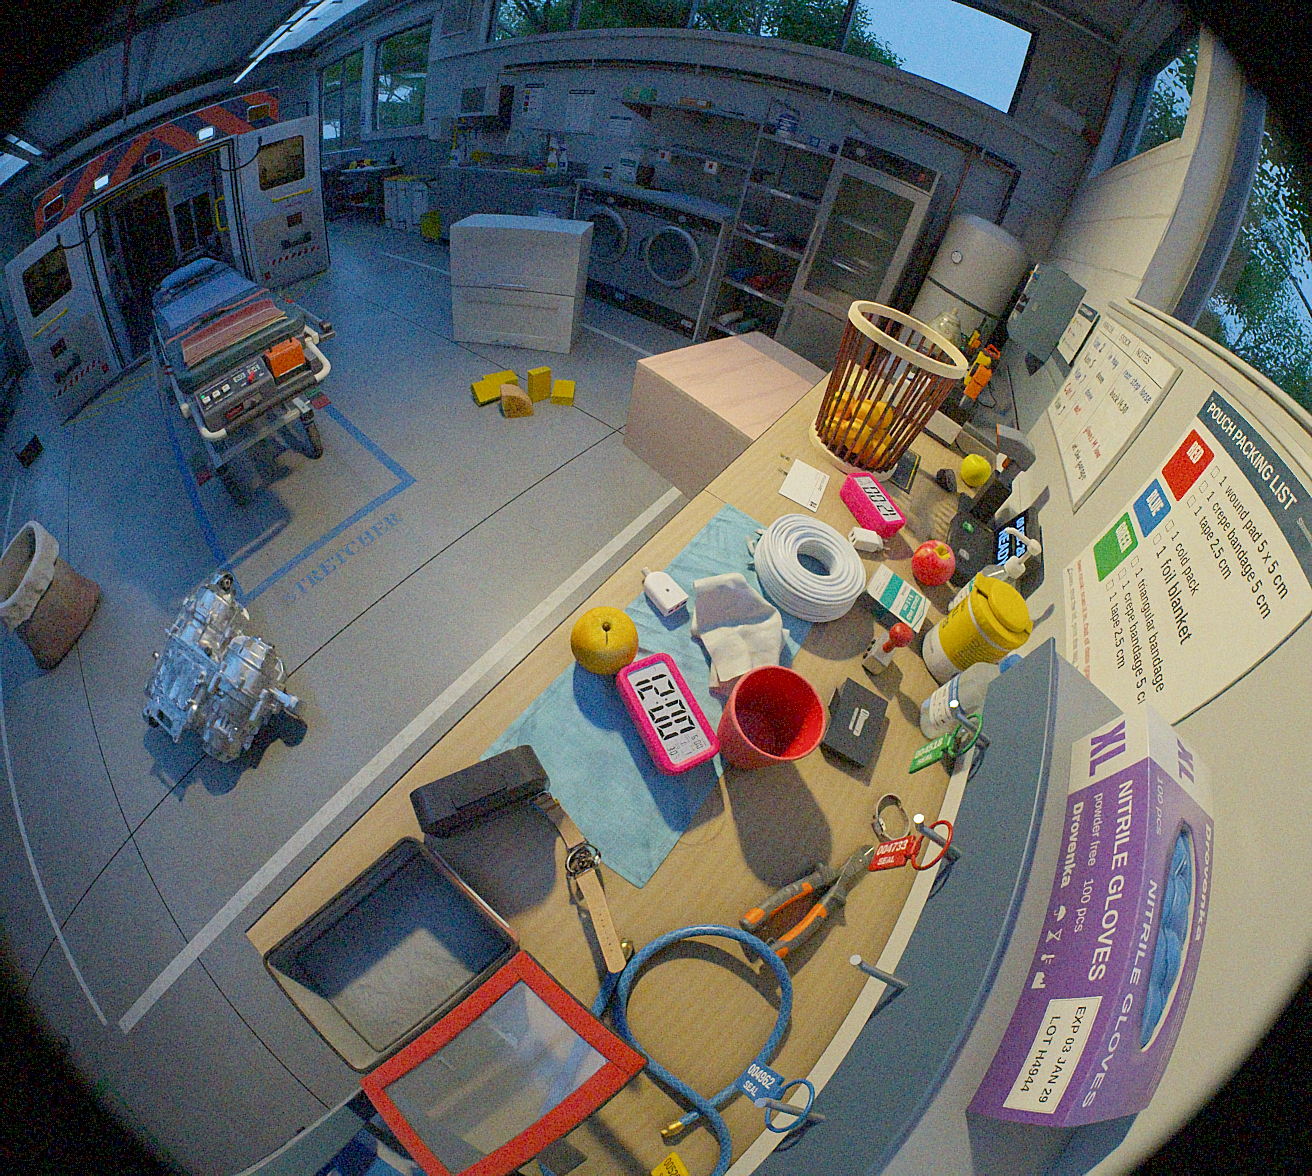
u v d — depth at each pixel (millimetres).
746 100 2122
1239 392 212
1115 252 738
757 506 788
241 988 584
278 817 961
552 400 2290
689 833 455
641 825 452
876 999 315
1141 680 297
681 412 1815
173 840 769
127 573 1225
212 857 802
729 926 395
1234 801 114
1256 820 82
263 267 2830
